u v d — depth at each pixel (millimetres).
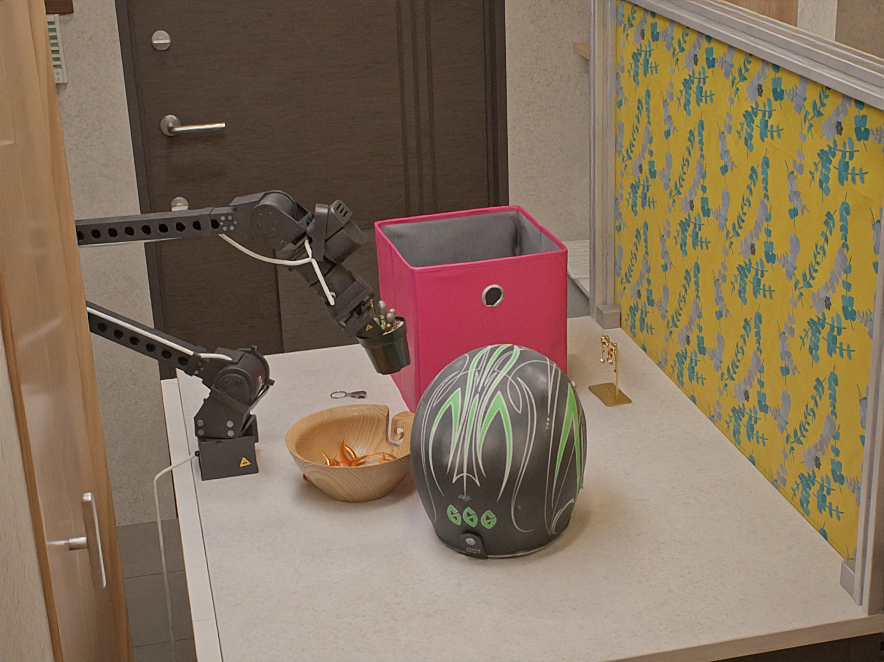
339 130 3550
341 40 3473
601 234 2799
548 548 2066
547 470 1976
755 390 2240
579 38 3509
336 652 1847
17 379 1182
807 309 2032
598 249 2809
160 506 3721
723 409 2375
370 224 3652
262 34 3430
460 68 3557
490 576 2002
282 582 2008
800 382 2081
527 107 3544
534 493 1976
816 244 1982
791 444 2136
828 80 1811
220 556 2079
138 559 3557
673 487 2221
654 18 2470
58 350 1796
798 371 2083
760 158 2123
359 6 3453
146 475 3683
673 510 2155
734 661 1869
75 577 1692
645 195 2615
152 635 3247
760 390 2221
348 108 3535
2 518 1050
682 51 2366
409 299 2401
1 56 1515
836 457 1999
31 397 1437
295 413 2521
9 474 1115
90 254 3451
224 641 1879
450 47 3534
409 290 2392
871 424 1808
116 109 3343
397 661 1824
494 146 3605
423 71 3541
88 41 3277
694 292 2438
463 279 2379
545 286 2425
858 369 1907
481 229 2656
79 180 3384
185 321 3643
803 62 1883
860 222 1855
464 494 1975
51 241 1871
